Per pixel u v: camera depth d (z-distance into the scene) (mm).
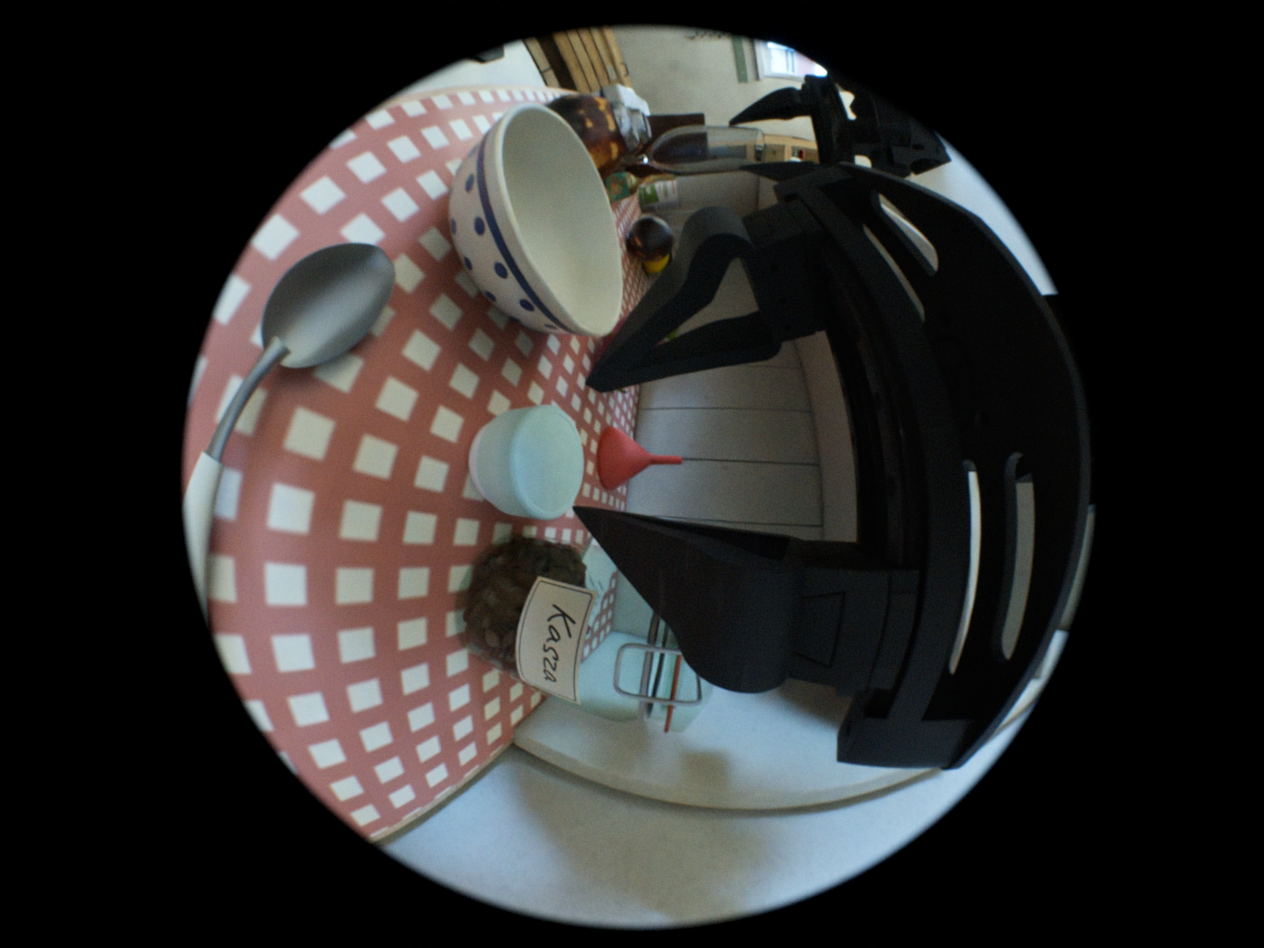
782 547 58
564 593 95
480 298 101
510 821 51
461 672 96
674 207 370
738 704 181
